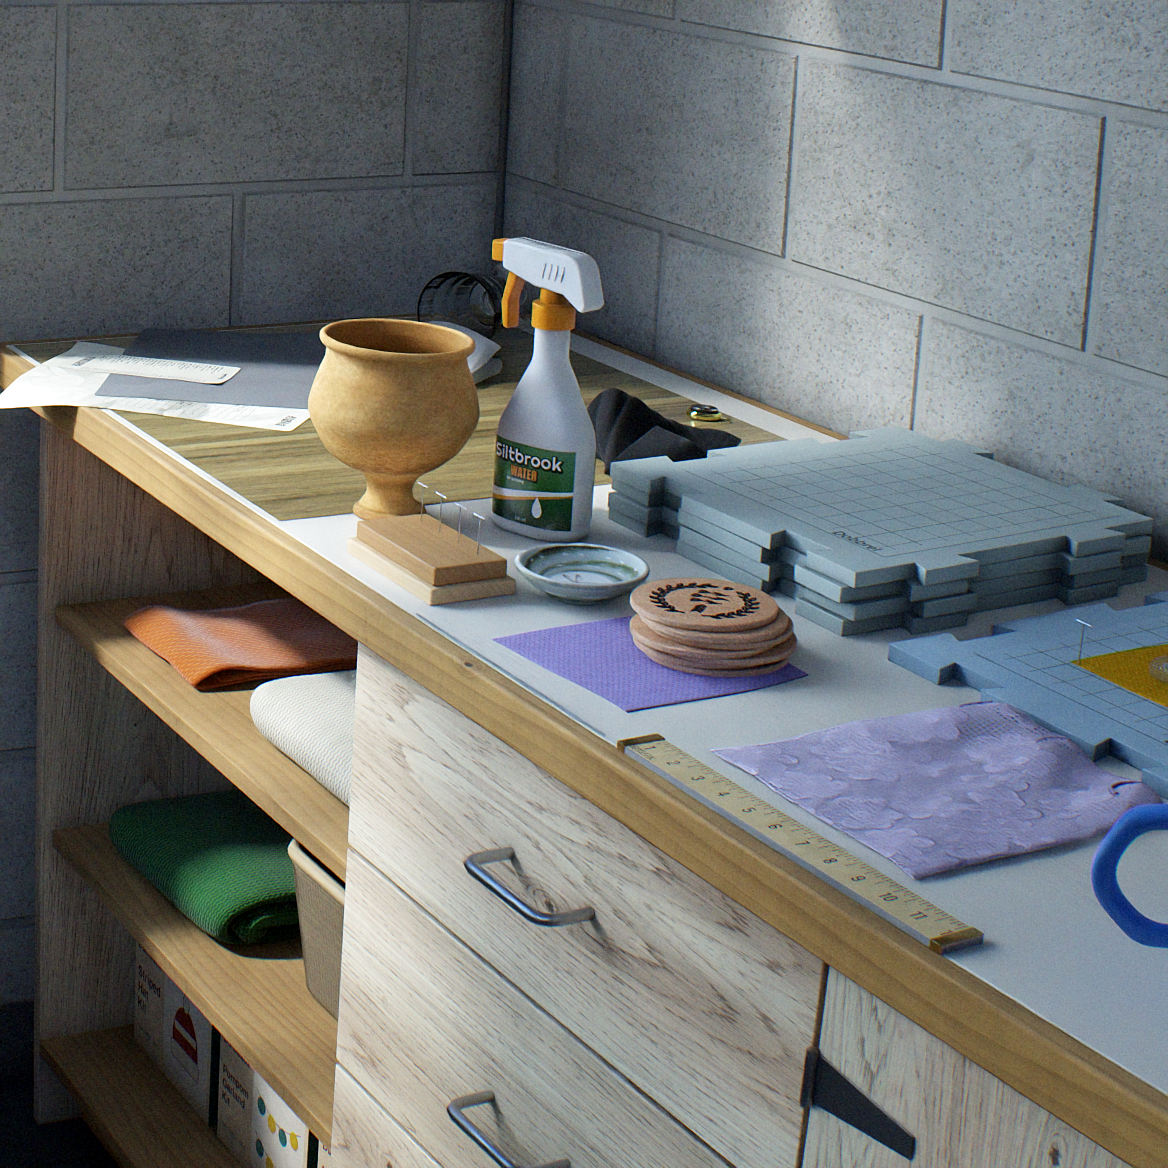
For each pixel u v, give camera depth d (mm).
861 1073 1256
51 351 2425
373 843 1781
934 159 2064
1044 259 1942
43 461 2457
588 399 2294
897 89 2107
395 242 2689
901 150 2105
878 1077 1242
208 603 2503
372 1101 1795
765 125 2286
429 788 1699
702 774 1397
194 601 2508
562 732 1479
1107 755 1432
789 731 1476
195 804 2467
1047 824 1327
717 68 2354
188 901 2296
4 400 2269
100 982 2575
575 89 2590
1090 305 1897
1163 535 1823
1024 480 1869
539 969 1566
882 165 2129
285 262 2637
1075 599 1716
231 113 2584
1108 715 1466
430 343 1932
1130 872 1264
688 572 1787
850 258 2176
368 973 1795
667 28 2433
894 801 1364
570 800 1528
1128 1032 1086
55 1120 2581
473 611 1693
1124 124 1852
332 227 2654
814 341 2228
